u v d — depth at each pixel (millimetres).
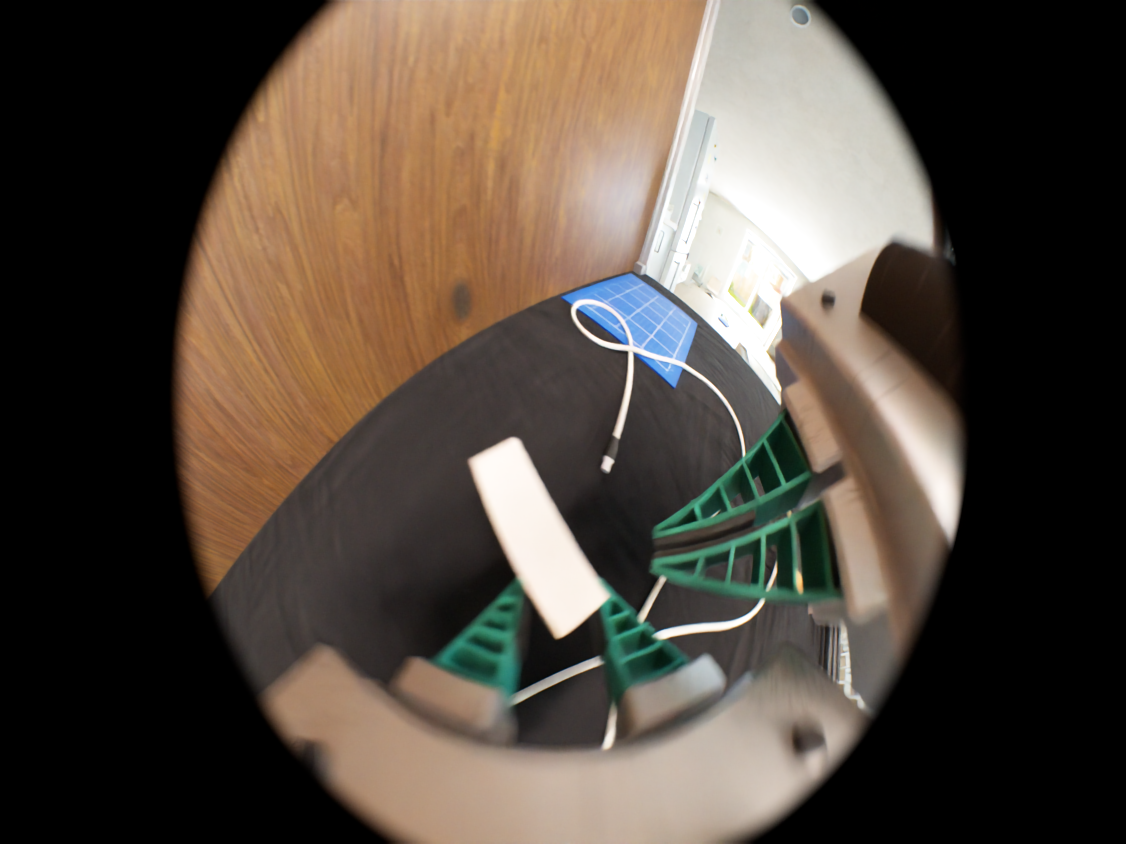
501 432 178
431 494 129
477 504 138
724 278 4096
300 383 56
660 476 186
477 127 89
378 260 94
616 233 373
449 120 68
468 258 176
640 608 113
